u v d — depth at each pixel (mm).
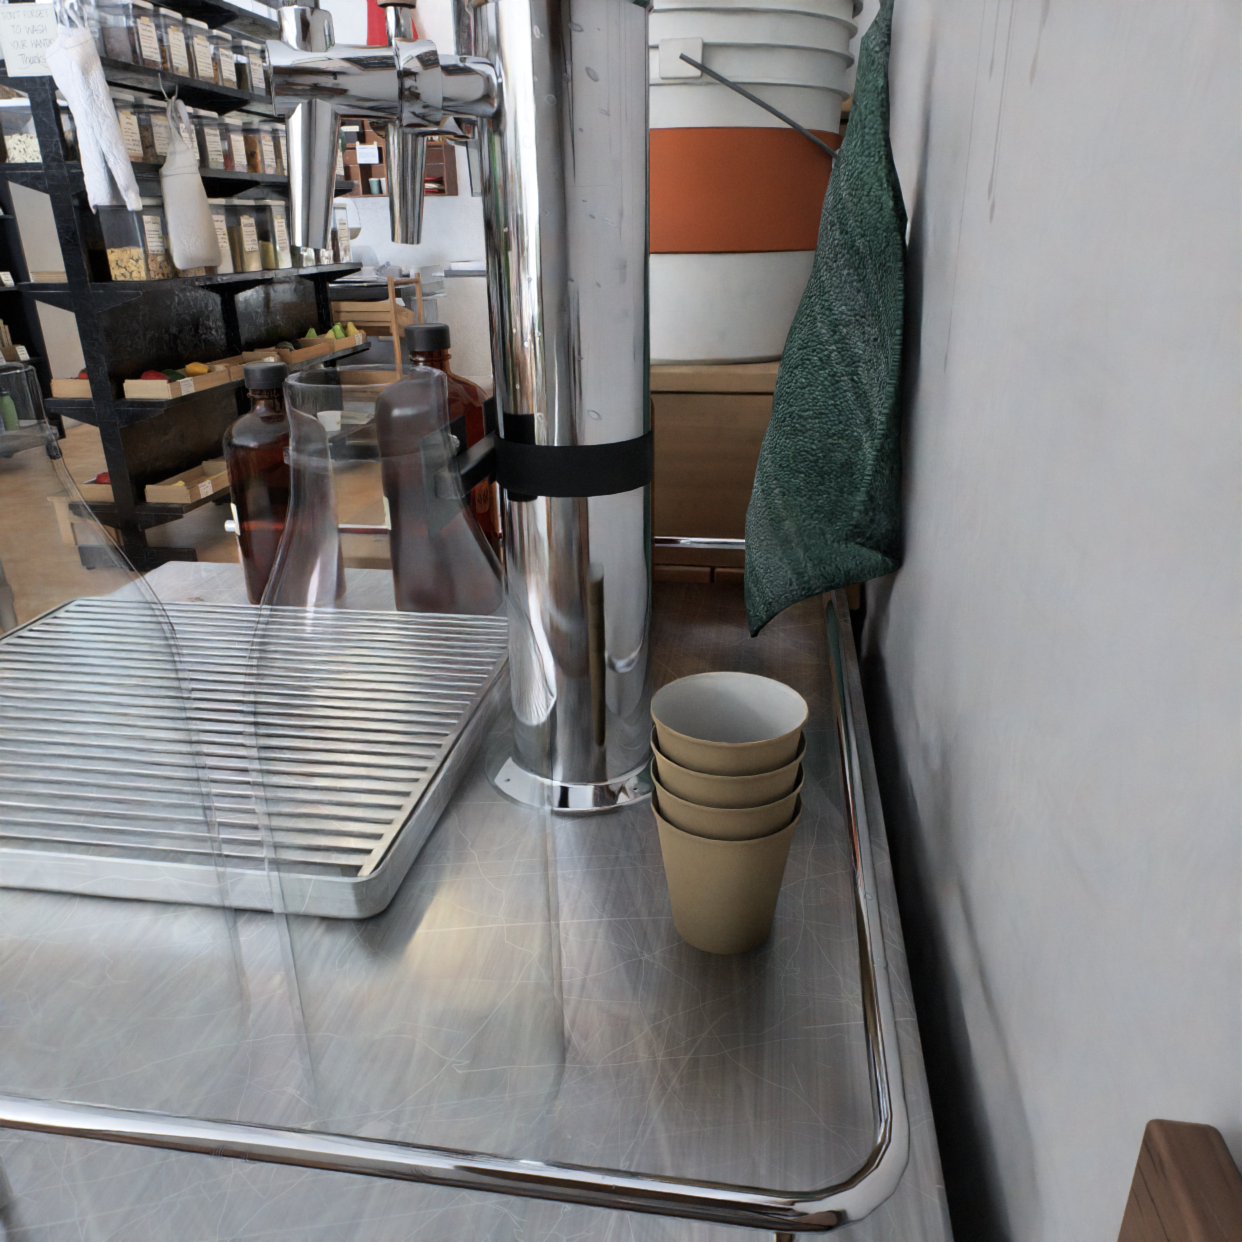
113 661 628
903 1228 293
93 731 541
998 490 366
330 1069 350
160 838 476
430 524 427
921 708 521
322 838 443
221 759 510
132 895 435
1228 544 181
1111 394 247
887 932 414
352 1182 309
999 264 382
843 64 788
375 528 827
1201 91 202
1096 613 251
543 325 427
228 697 578
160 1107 336
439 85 393
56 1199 305
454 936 415
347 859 428
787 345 652
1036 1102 284
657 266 784
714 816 370
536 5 382
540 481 453
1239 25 186
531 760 517
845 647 691
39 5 2895
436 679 597
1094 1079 238
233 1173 312
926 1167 311
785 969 394
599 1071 348
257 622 687
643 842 476
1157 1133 162
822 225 618
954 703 432
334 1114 333
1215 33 196
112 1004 381
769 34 719
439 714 560
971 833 386
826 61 758
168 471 3707
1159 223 221
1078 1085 249
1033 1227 282
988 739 364
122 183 2977
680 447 819
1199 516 193
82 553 3572
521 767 527
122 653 639
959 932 400
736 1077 345
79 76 2817
